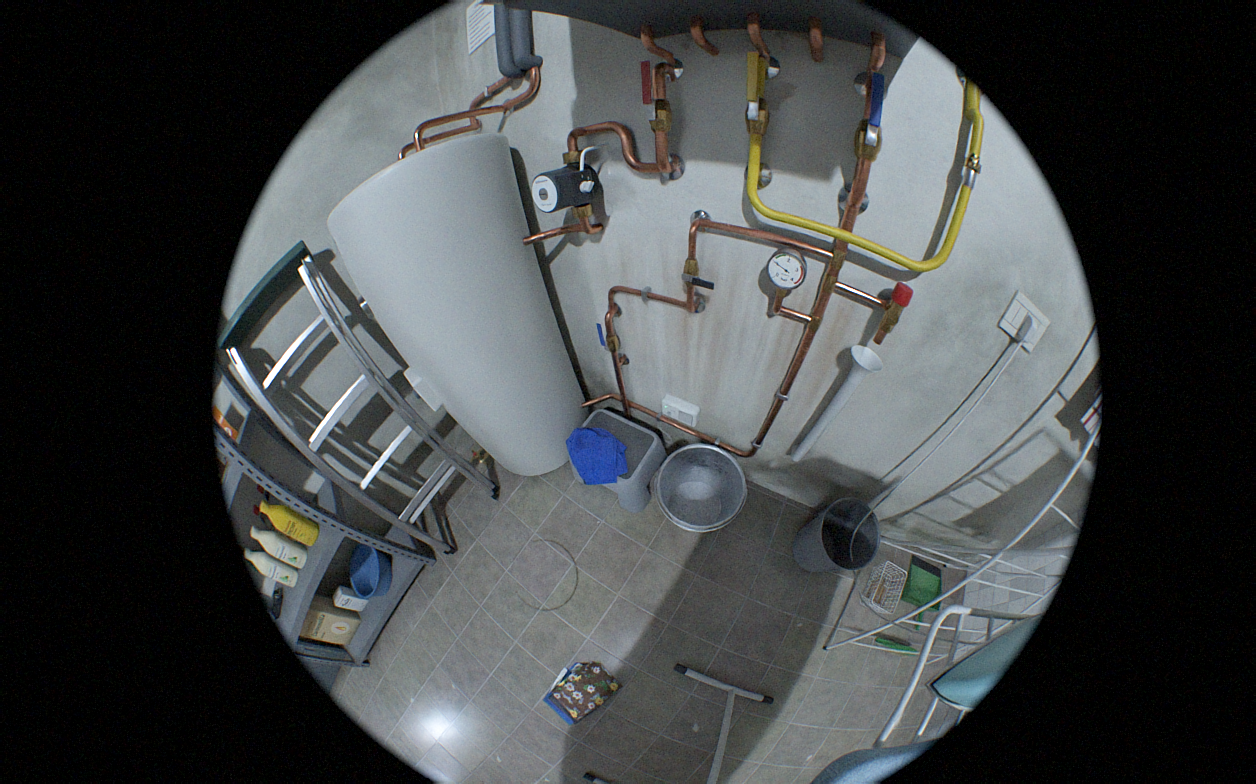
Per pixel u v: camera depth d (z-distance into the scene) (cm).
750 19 9.3
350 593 43.6
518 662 58.0
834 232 29.7
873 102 11.8
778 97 21.1
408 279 35.0
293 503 23.3
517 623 68.3
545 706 47.3
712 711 47.7
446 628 61.0
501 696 46.8
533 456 90.5
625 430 96.5
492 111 33.5
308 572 23.7
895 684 35.7
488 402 65.4
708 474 98.5
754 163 28.7
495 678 51.7
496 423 72.1
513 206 47.1
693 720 45.8
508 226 47.2
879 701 33.2
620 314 74.6
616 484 85.8
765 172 31.6
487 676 51.4
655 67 21.2
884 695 34.2
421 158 22.5
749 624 68.4
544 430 85.9
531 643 63.8
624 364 91.5
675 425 98.8
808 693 46.3
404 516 63.6
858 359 43.3
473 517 94.5
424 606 64.7
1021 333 16.5
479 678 50.0
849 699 39.2
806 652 57.6
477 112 30.7
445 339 47.7
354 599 44.0
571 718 42.6
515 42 17.2
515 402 71.0
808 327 46.1
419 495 69.2
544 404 80.4
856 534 71.4
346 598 40.1
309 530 30.3
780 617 68.4
